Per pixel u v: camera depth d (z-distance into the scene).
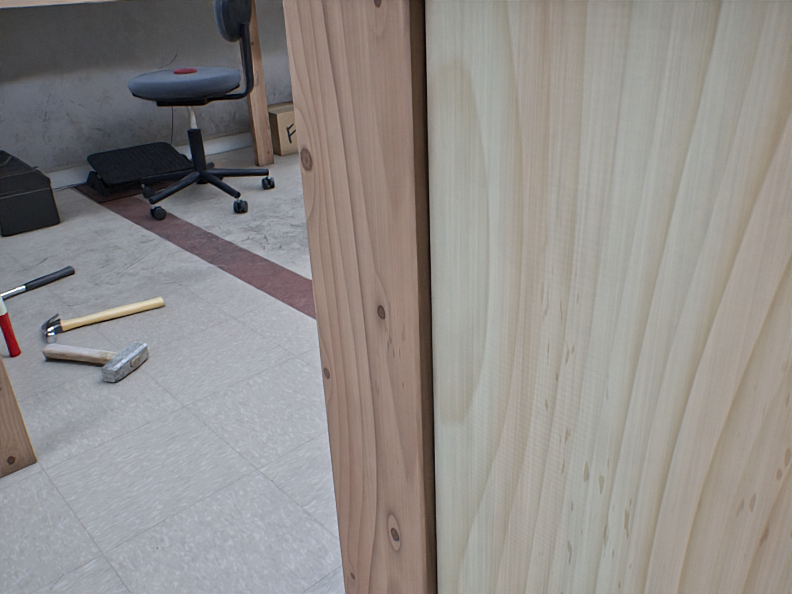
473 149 0.284
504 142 0.271
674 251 0.232
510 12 0.249
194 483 1.311
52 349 1.741
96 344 1.827
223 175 2.931
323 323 0.403
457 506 0.378
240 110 3.758
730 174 0.210
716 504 0.252
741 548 0.251
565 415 0.295
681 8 0.205
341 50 0.312
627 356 0.260
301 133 0.356
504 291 0.297
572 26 0.233
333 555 1.137
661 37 0.212
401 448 0.384
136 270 2.277
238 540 1.175
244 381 1.632
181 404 1.555
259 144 3.378
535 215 0.271
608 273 0.255
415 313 0.336
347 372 0.401
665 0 0.207
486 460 0.345
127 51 3.267
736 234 0.214
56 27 3.035
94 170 3.315
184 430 1.466
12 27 2.922
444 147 0.296
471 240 0.302
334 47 0.314
